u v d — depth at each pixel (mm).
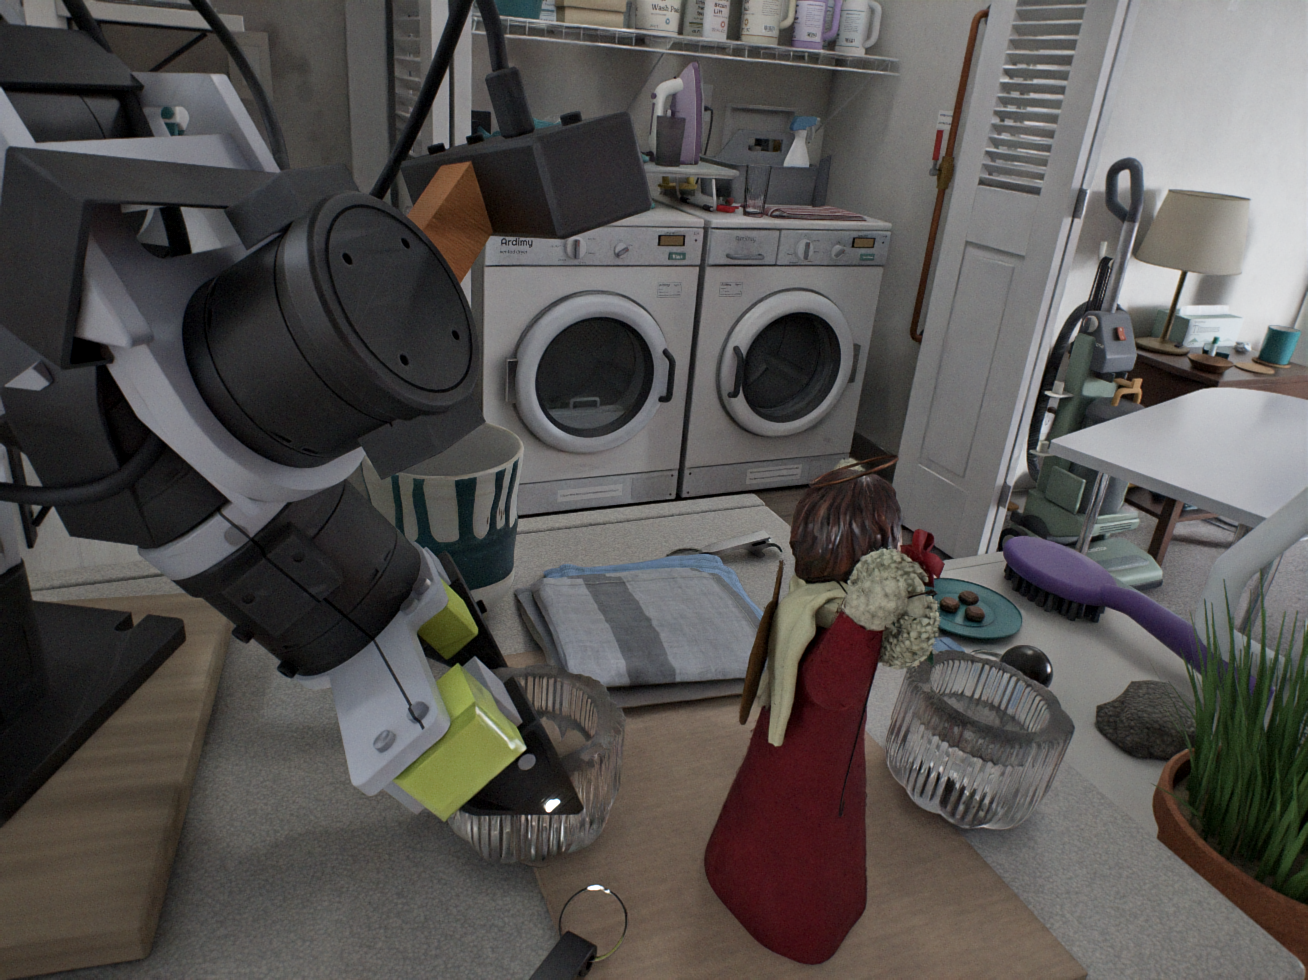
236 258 242
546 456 2579
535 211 246
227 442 219
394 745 234
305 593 255
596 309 2409
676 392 2662
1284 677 457
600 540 592
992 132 2334
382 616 279
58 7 1067
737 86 3128
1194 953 335
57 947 288
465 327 242
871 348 3184
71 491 233
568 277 2393
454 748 237
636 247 2427
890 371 3101
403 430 222
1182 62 2501
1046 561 763
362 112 1751
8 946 283
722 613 482
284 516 256
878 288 2794
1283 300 3077
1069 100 2108
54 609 429
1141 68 2455
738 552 592
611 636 449
